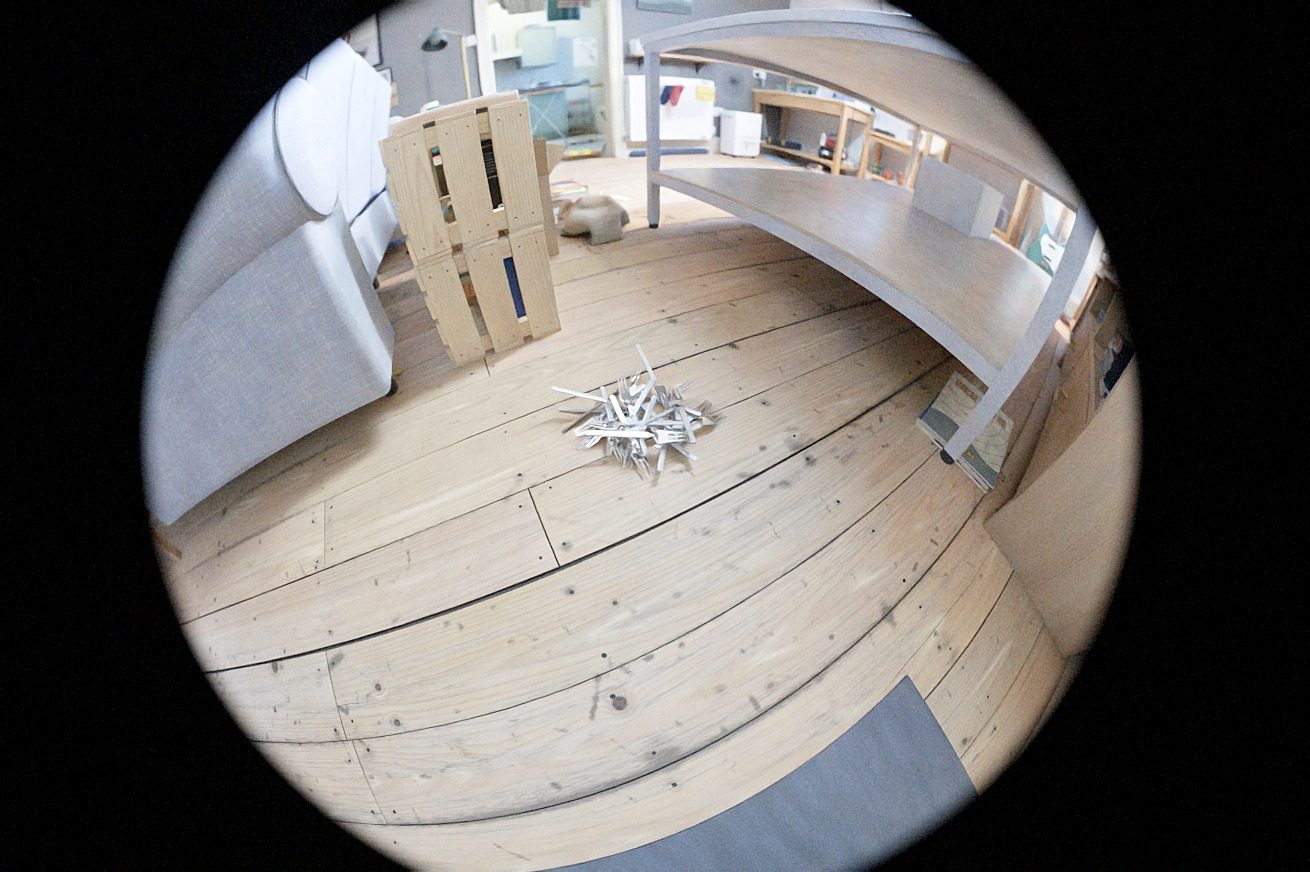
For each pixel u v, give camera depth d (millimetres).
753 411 619
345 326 417
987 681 274
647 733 316
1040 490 318
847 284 950
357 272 467
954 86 307
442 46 993
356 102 484
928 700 288
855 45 344
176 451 281
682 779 275
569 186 1260
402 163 380
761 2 1466
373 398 528
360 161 693
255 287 280
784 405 628
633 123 2200
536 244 610
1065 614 249
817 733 295
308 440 598
